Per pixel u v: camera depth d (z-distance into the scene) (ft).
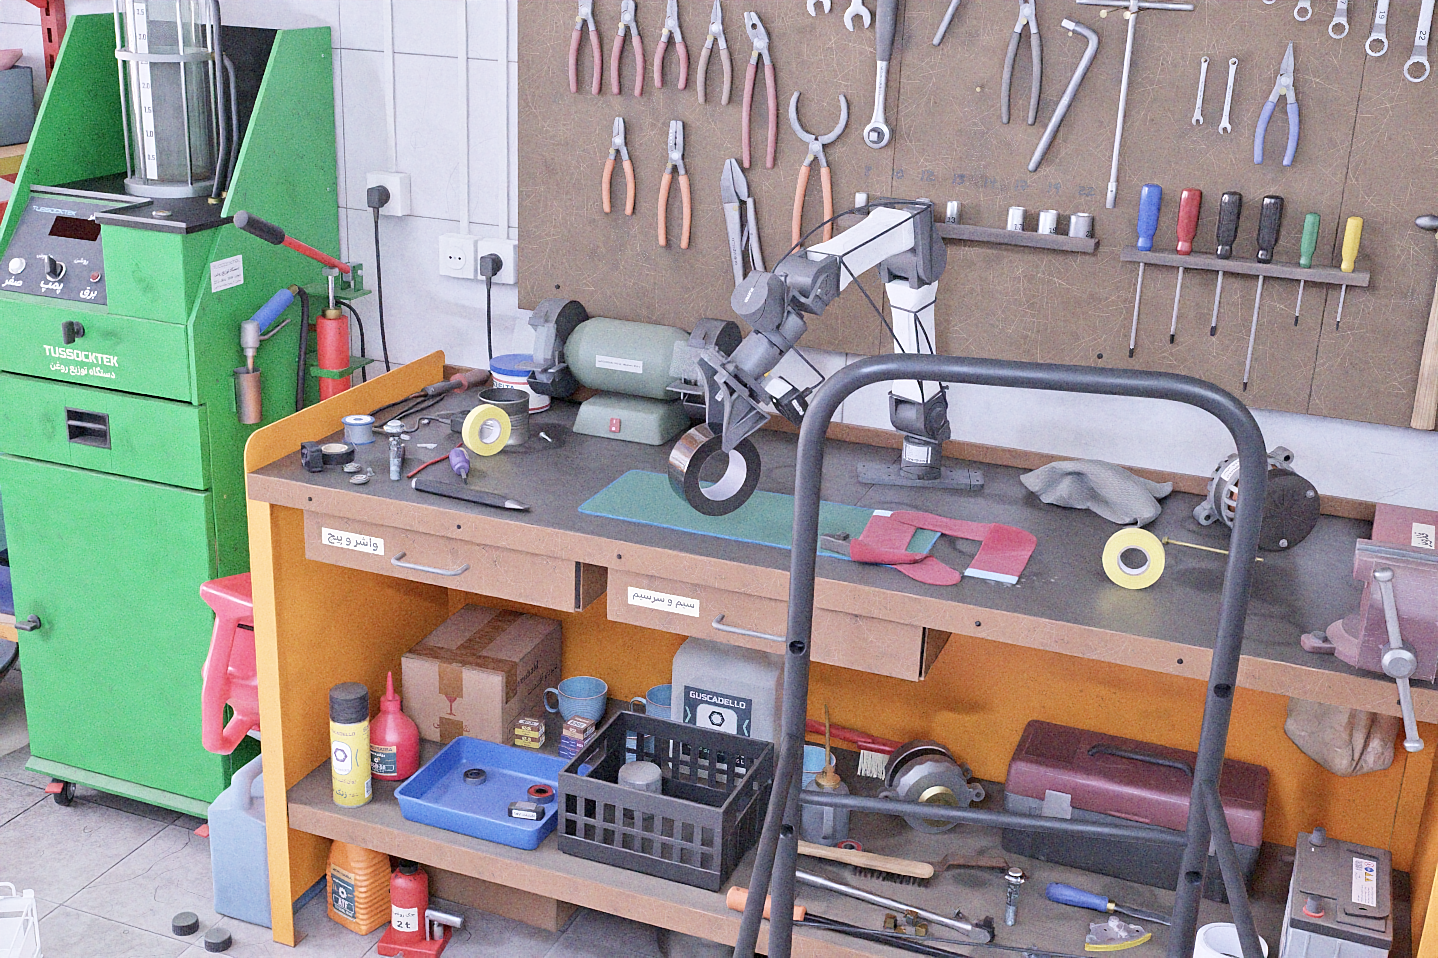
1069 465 8.243
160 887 9.687
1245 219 7.979
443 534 7.946
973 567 7.431
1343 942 7.123
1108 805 8.432
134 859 9.955
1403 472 8.174
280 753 8.779
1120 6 7.860
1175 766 8.503
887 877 8.448
